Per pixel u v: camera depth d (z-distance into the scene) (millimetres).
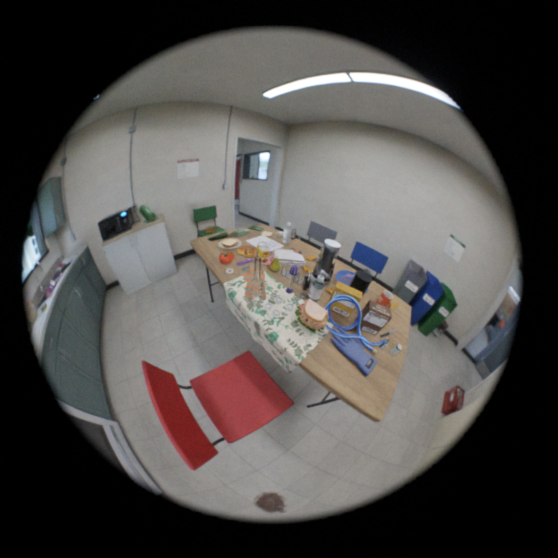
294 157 2412
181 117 906
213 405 487
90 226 793
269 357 1170
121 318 1107
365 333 598
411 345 1181
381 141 1132
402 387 777
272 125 1856
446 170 551
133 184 1086
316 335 591
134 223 1353
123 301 1308
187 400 721
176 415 251
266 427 658
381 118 762
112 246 1005
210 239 1206
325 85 527
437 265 1233
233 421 436
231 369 674
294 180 2695
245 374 663
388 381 377
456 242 851
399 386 799
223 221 2535
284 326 621
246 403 529
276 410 511
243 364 710
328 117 1351
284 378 1017
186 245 2247
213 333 1293
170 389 347
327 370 459
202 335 1251
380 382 383
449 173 531
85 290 691
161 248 1571
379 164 1389
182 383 828
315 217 2733
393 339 554
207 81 429
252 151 3110
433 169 736
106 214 956
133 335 1013
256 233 1437
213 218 2358
